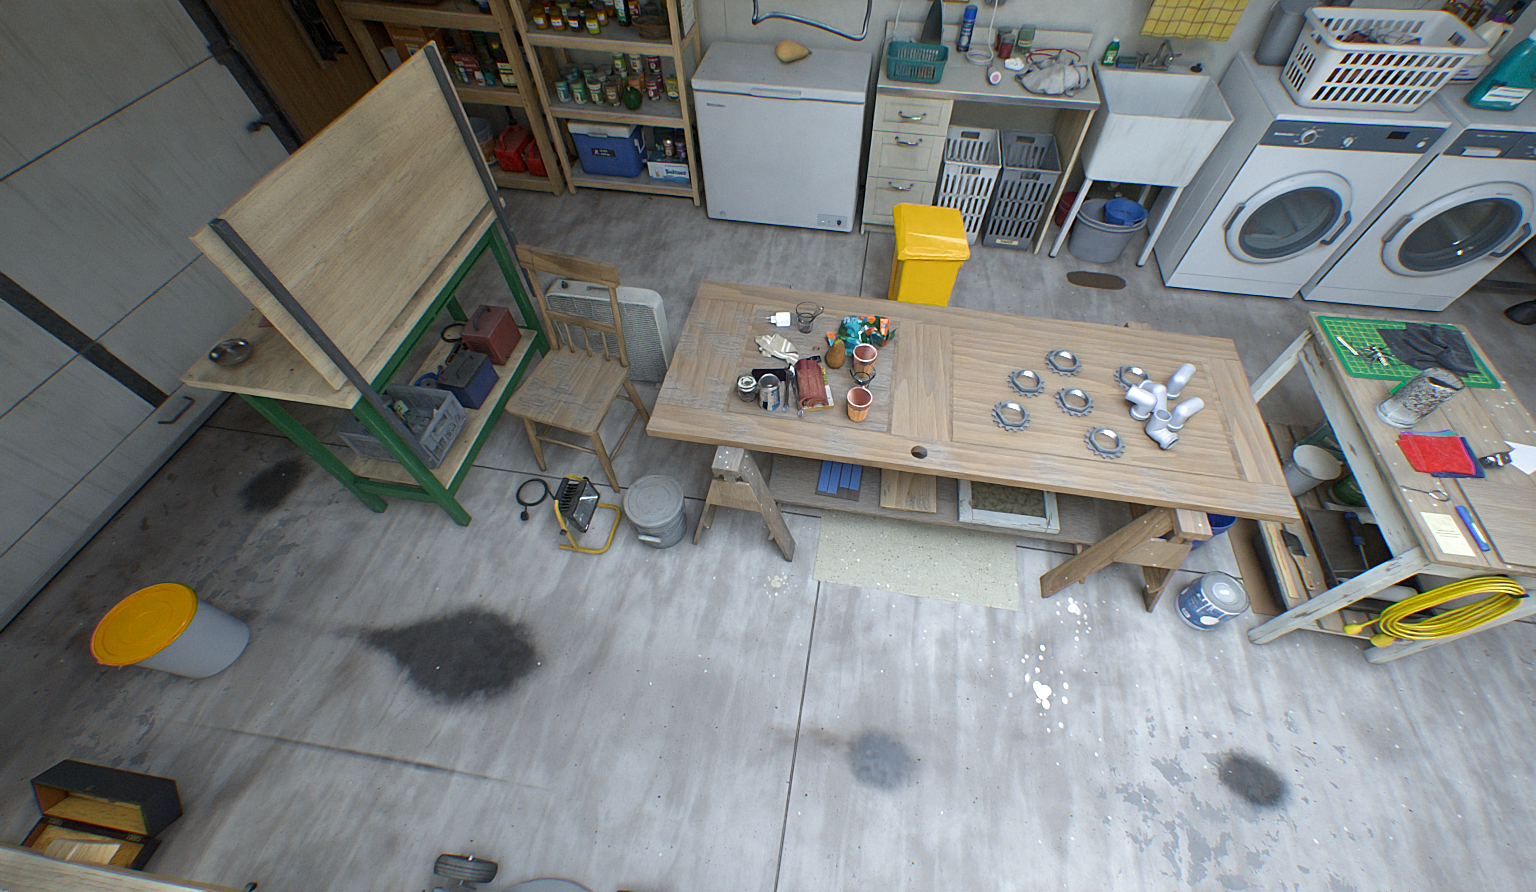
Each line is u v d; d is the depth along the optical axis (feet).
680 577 8.024
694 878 6.120
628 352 9.465
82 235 7.803
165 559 8.152
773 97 10.408
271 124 9.890
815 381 6.573
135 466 8.659
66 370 7.814
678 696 7.146
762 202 12.055
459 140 7.049
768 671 7.319
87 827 6.268
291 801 6.519
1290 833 6.385
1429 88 8.510
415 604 7.788
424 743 6.839
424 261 6.745
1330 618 6.968
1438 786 6.660
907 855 6.239
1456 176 9.169
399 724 6.954
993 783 6.624
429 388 8.137
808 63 10.724
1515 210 9.285
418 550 8.234
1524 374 10.164
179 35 8.565
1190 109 10.723
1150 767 6.724
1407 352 6.801
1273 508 5.890
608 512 8.593
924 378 6.865
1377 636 6.825
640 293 8.667
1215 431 6.479
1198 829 6.392
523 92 11.438
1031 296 11.308
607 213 12.806
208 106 8.997
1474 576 5.683
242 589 7.905
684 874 6.139
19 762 6.758
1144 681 7.260
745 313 7.482
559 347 8.409
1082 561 7.270
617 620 7.679
